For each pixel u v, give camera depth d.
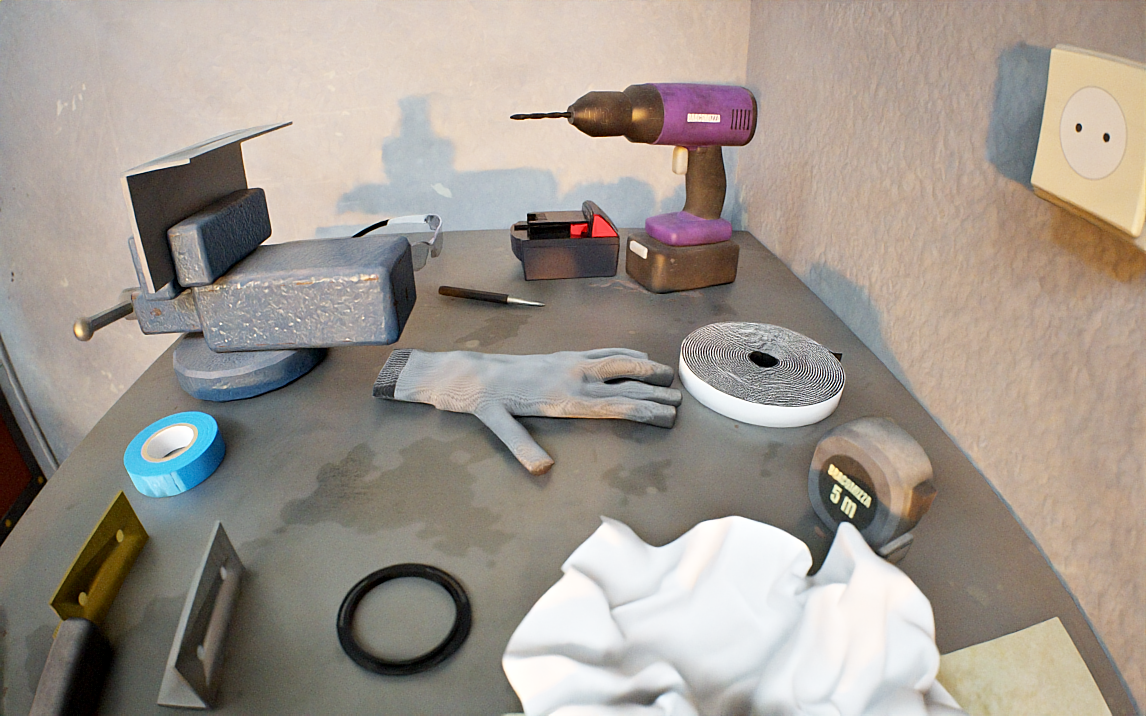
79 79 0.677
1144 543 0.195
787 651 0.212
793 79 0.630
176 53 0.694
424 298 0.592
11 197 0.762
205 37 0.690
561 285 0.621
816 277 0.627
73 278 0.880
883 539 0.271
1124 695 0.176
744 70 0.784
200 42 0.693
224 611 0.242
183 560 0.279
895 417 0.409
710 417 0.410
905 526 0.271
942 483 0.341
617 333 0.523
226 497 0.327
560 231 0.627
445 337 0.515
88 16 0.617
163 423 0.361
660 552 0.281
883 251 0.482
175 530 0.298
